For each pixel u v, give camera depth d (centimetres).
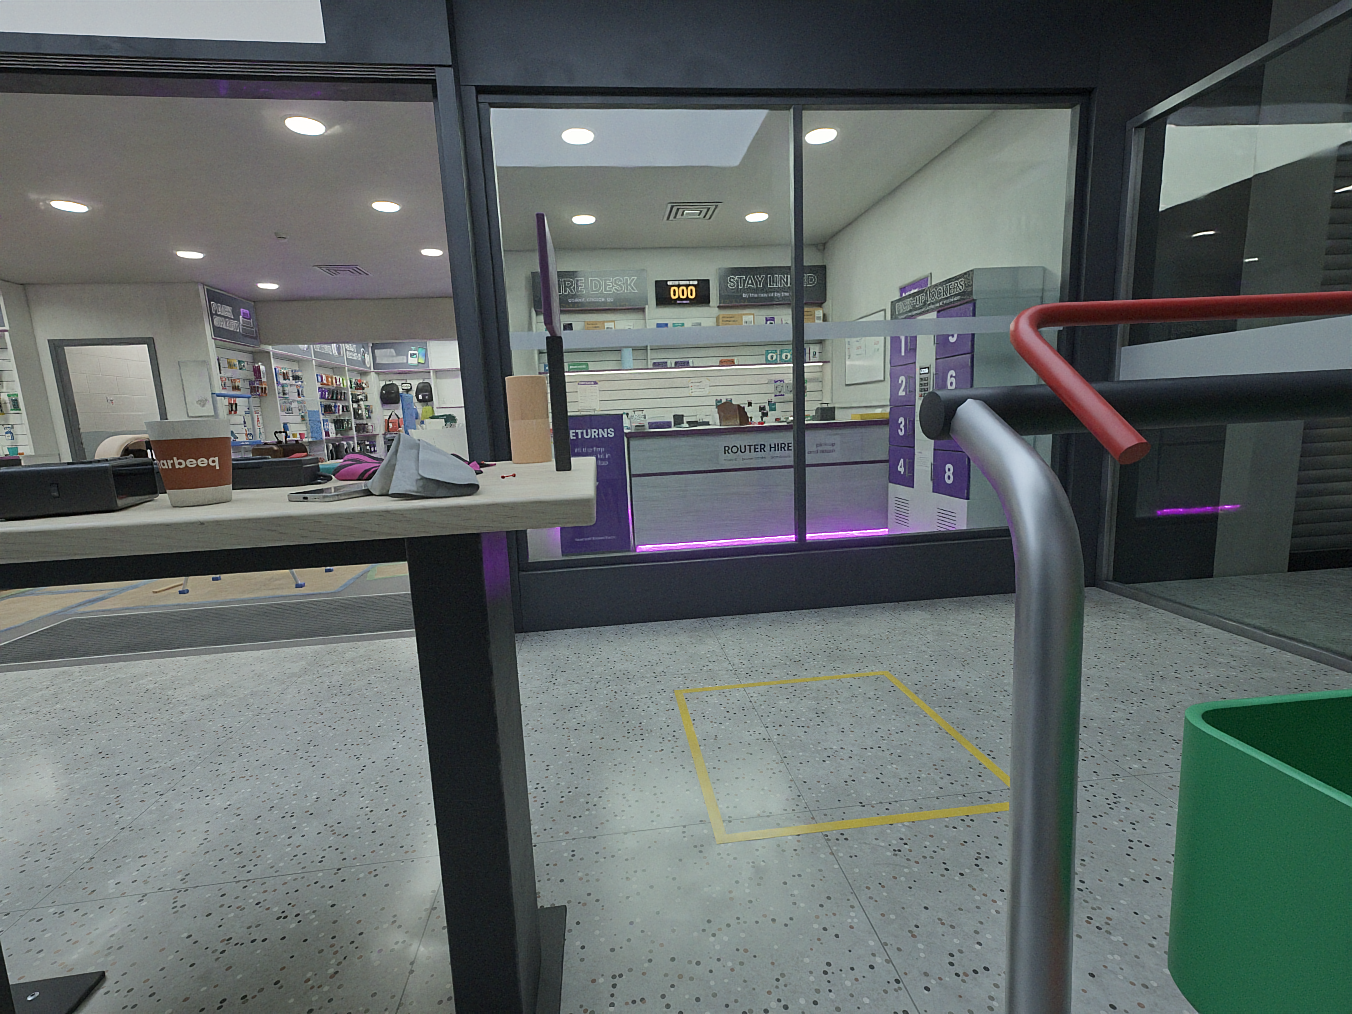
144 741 212.4
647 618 306.2
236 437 743.7
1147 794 159.6
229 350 768.0
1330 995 20.1
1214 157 304.0
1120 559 330.7
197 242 543.1
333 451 1018.8
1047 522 26.0
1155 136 299.3
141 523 59.7
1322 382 36.6
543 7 261.8
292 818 165.9
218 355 745.1
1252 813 22.0
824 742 190.0
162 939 128.9
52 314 670.9
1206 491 330.4
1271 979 21.9
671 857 144.0
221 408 707.4
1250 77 300.2
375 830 159.0
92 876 148.6
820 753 184.1
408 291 770.7
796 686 228.9
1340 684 214.0
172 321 684.3
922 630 279.4
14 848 160.7
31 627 350.6
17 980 121.6
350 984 115.9
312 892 139.2
